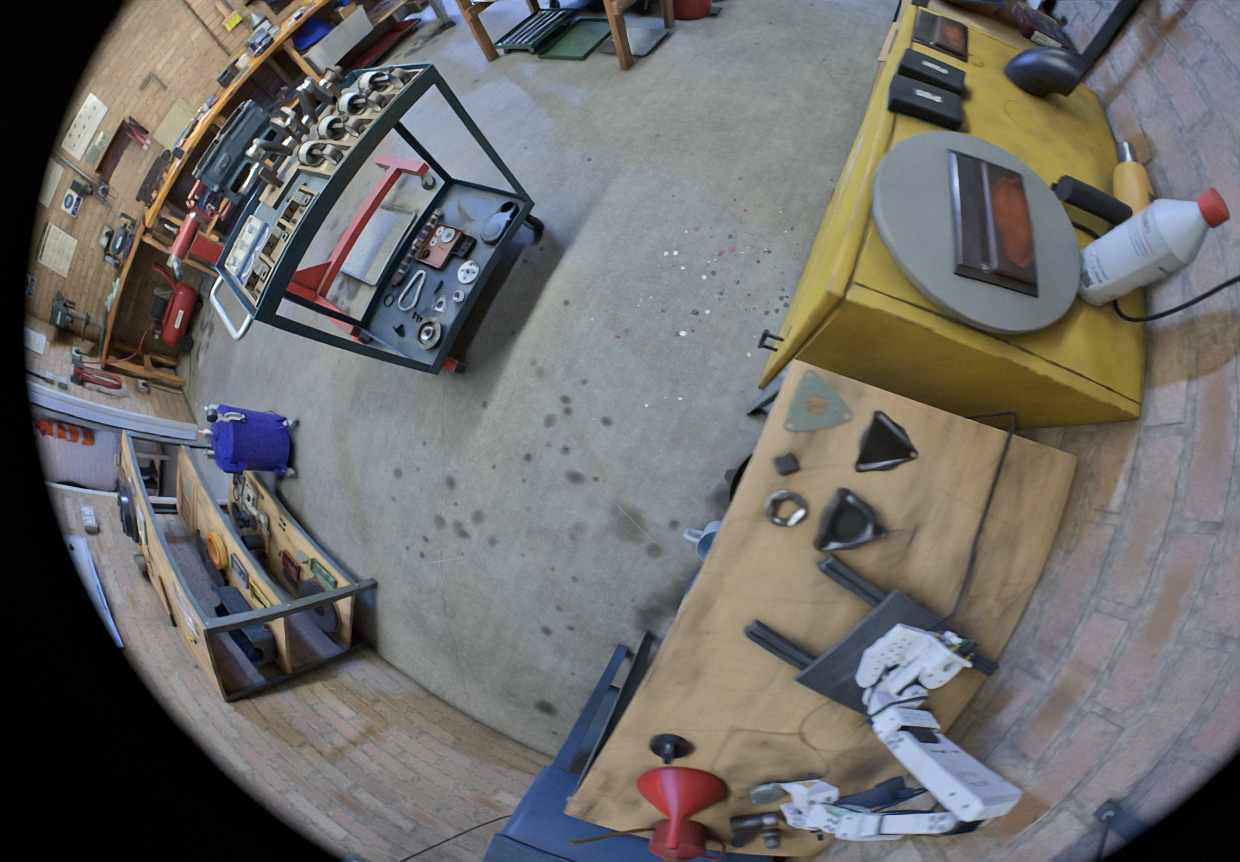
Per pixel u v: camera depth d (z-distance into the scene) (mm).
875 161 411
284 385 1223
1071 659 219
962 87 427
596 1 1955
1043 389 367
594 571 1061
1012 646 319
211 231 1189
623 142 1525
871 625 330
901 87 420
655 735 303
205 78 758
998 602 348
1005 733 208
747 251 1366
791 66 1675
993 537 376
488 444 1178
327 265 1215
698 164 1481
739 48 1724
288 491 1073
